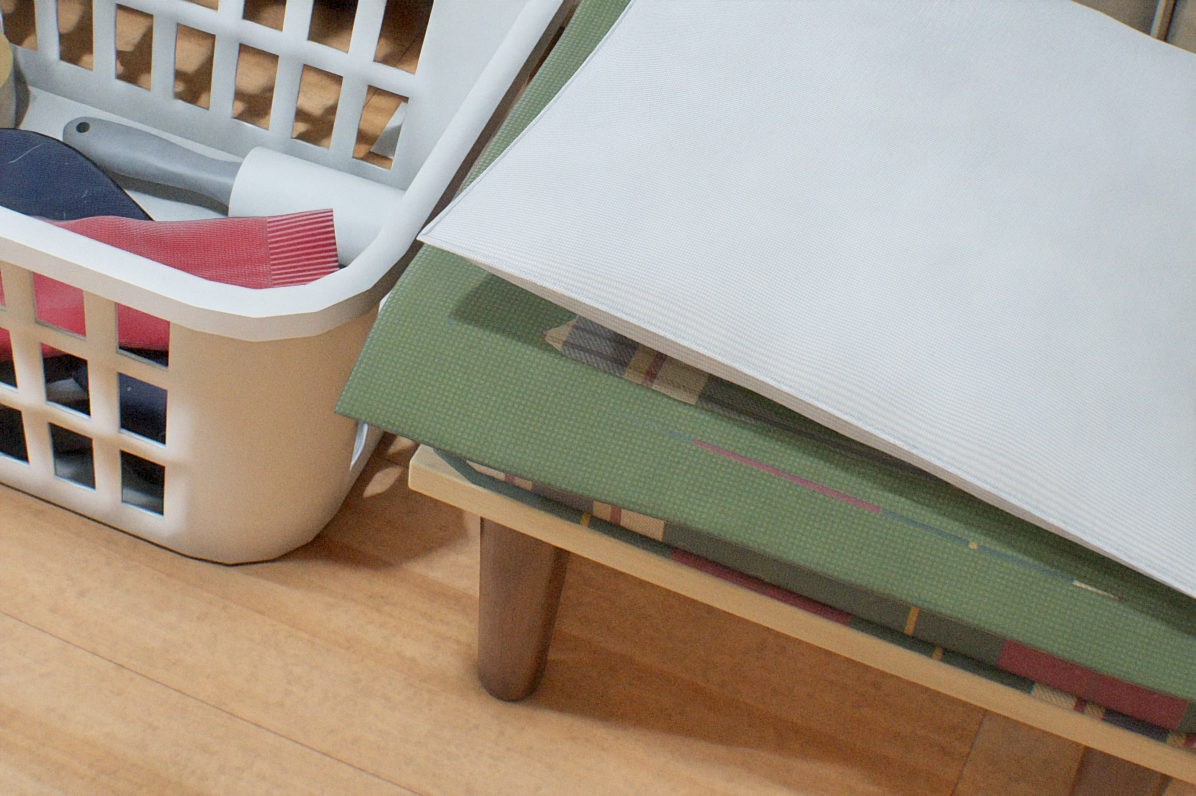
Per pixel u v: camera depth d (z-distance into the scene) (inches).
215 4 67.77
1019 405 39.57
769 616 45.22
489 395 43.44
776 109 42.48
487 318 44.18
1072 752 52.07
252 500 52.42
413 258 48.07
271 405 49.53
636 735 52.04
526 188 42.29
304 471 52.22
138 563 54.55
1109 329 39.92
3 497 55.61
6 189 57.75
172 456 51.64
